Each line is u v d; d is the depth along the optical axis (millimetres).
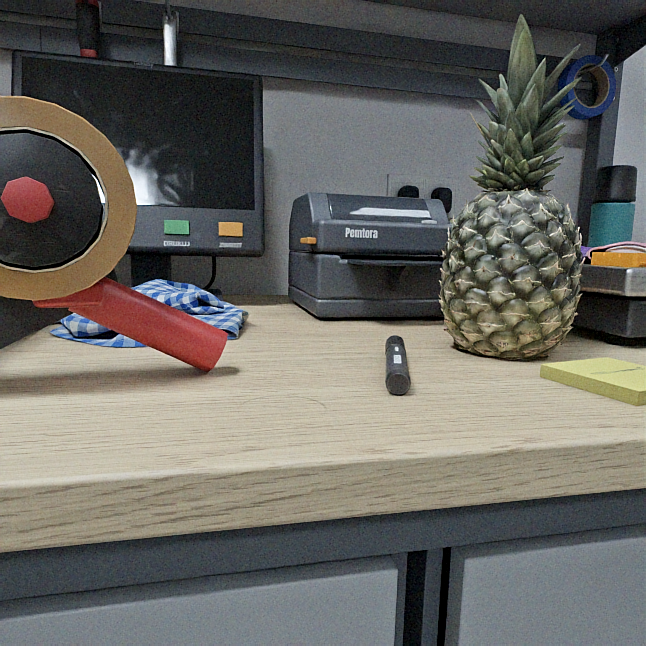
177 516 209
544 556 294
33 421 257
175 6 828
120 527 204
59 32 796
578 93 1018
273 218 949
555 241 405
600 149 1022
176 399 300
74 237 282
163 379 343
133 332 326
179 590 251
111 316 319
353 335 537
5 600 241
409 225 634
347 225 615
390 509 232
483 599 289
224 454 223
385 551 275
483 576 286
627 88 1080
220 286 945
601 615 311
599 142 1020
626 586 312
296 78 889
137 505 204
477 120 1013
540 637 302
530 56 402
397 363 340
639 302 493
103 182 286
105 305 315
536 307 408
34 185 262
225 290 949
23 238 273
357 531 269
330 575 266
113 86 695
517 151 414
